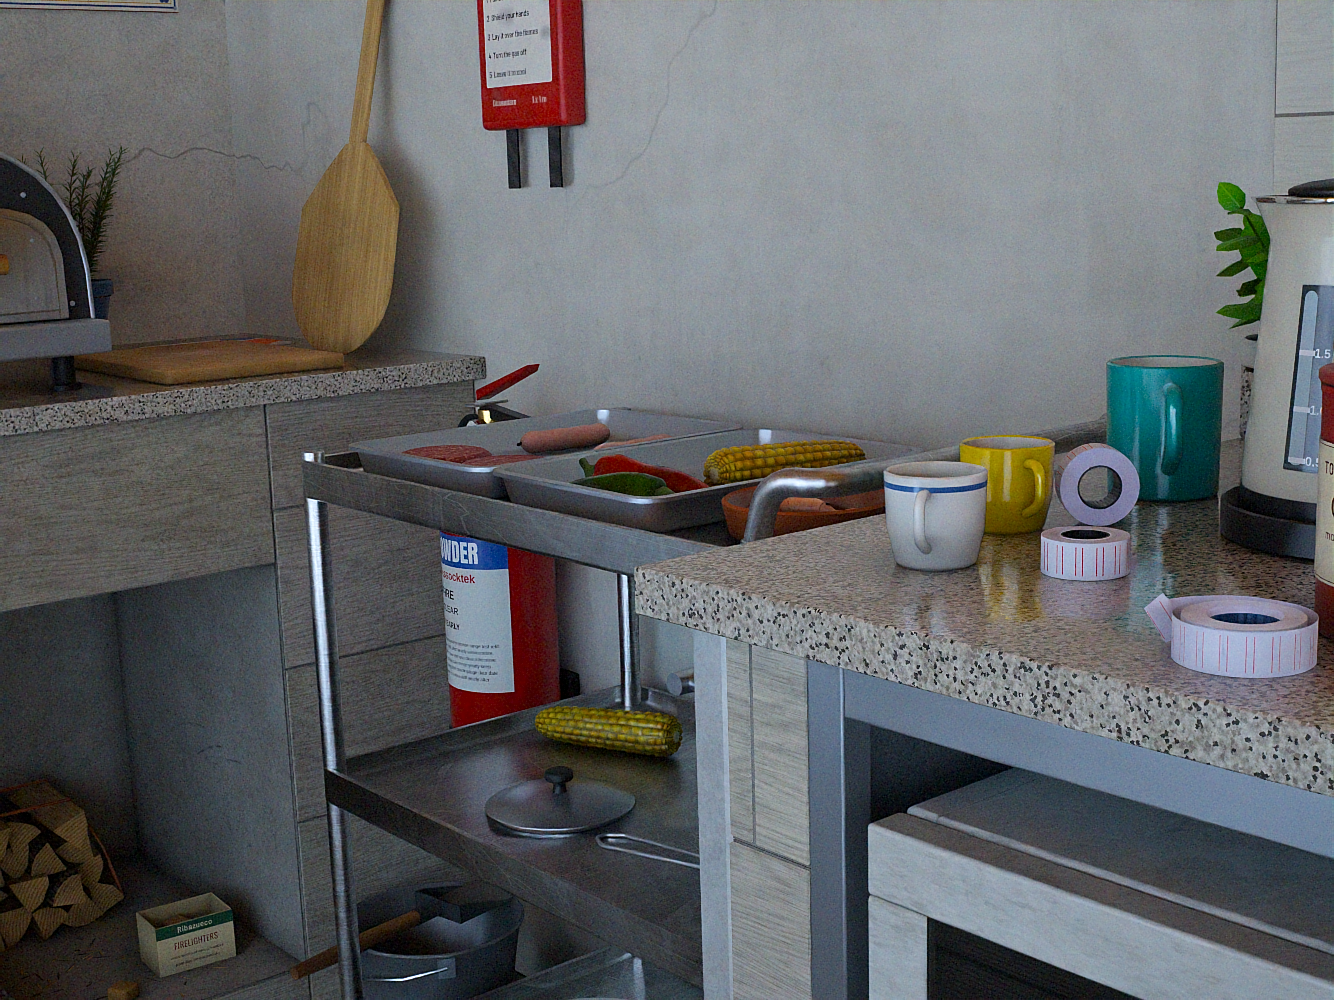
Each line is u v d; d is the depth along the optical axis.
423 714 2.427
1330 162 1.406
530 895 1.621
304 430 2.255
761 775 1.053
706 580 1.028
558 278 2.238
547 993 2.146
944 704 0.928
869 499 1.520
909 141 1.758
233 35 2.816
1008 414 1.711
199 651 2.477
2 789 2.540
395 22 2.445
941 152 1.728
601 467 1.663
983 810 0.990
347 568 2.321
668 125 2.034
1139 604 0.940
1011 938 0.910
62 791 2.680
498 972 2.198
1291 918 0.833
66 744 2.676
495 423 1.981
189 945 2.347
